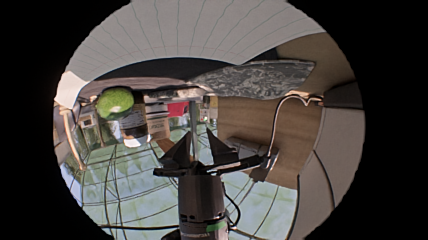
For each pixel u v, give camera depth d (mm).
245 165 100
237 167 101
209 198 63
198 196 64
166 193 1953
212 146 105
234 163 86
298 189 168
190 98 458
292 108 201
